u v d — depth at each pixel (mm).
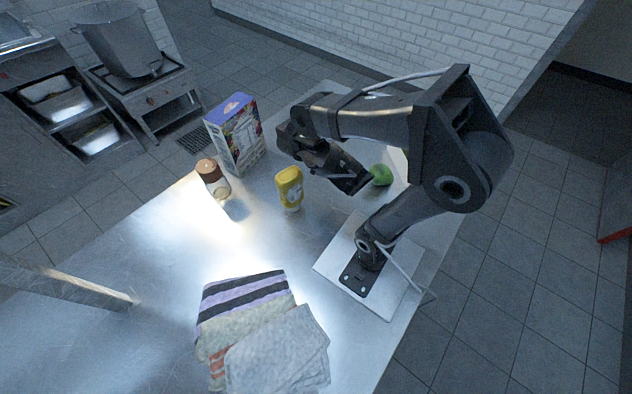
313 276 583
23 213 1627
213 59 2932
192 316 530
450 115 235
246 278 552
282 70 2809
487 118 252
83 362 482
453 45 2056
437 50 2154
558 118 2369
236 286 533
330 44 2785
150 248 618
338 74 2774
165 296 553
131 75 1740
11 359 483
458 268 1515
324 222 666
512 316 1363
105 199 1774
